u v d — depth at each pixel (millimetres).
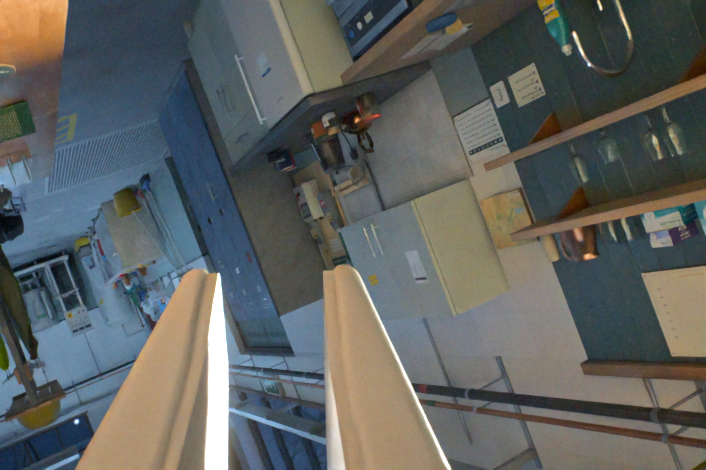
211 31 3962
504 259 3390
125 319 14236
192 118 5310
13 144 1768
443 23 2312
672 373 2645
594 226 2693
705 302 2436
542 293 3230
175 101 5547
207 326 61
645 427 2944
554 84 2716
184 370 56
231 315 8563
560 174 2850
